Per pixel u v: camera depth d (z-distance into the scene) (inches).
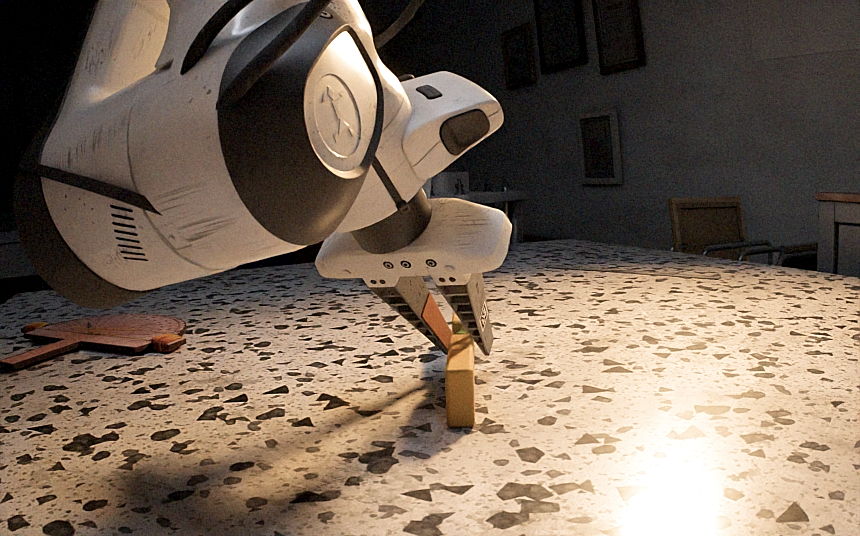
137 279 9.87
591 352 21.53
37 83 234.89
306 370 20.80
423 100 13.83
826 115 56.37
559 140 104.26
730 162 70.89
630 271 38.98
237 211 8.28
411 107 13.42
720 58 69.42
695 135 75.79
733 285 32.69
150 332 25.13
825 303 26.51
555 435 14.59
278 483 12.50
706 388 16.87
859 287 29.79
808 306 26.18
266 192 8.21
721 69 69.63
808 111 58.59
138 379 19.73
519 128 115.36
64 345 22.80
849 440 11.99
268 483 12.48
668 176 81.60
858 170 53.58
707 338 22.21
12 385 18.43
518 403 16.96
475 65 127.83
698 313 26.44
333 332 26.20
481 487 12.18
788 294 29.27
